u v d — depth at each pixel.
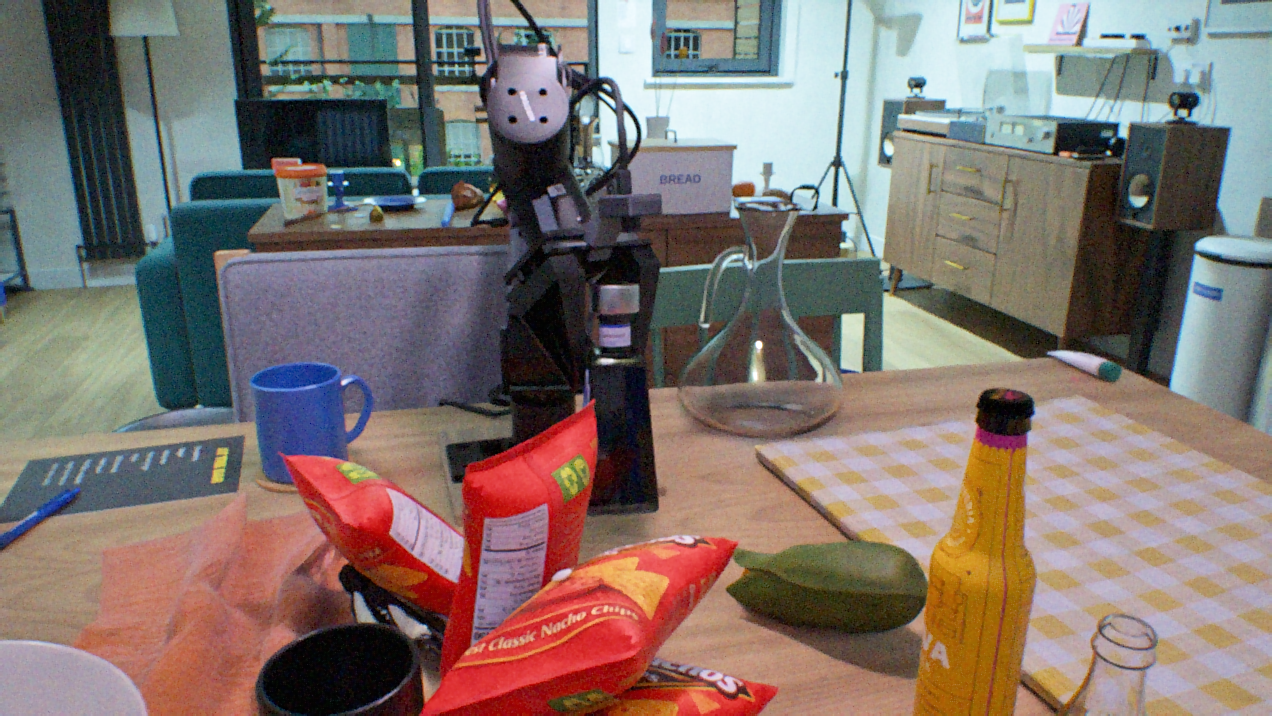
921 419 1.050
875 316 1.284
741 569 0.739
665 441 0.983
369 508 0.573
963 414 1.065
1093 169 3.178
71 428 2.958
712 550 0.537
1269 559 0.733
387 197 2.343
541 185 0.732
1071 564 0.731
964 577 0.478
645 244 0.755
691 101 5.243
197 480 0.889
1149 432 0.978
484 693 0.454
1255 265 2.716
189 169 4.726
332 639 0.500
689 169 2.202
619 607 0.445
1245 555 0.740
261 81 4.729
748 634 0.656
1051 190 3.378
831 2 5.262
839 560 0.625
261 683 0.454
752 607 0.667
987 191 3.756
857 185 5.656
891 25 5.320
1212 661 0.610
